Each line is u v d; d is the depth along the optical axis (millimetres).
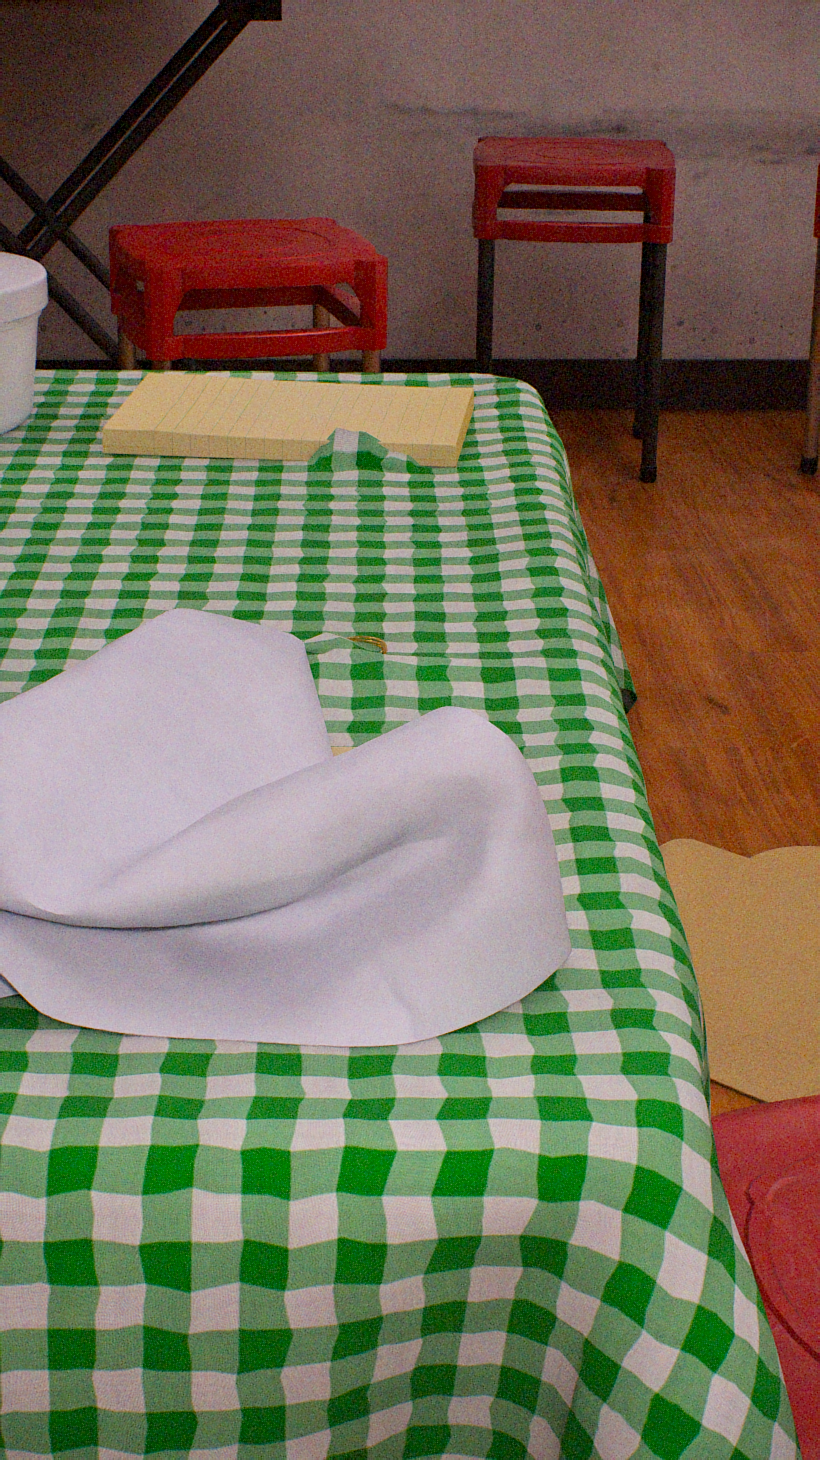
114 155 3231
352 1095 564
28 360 1092
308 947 620
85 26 3862
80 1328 544
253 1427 555
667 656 3026
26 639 847
